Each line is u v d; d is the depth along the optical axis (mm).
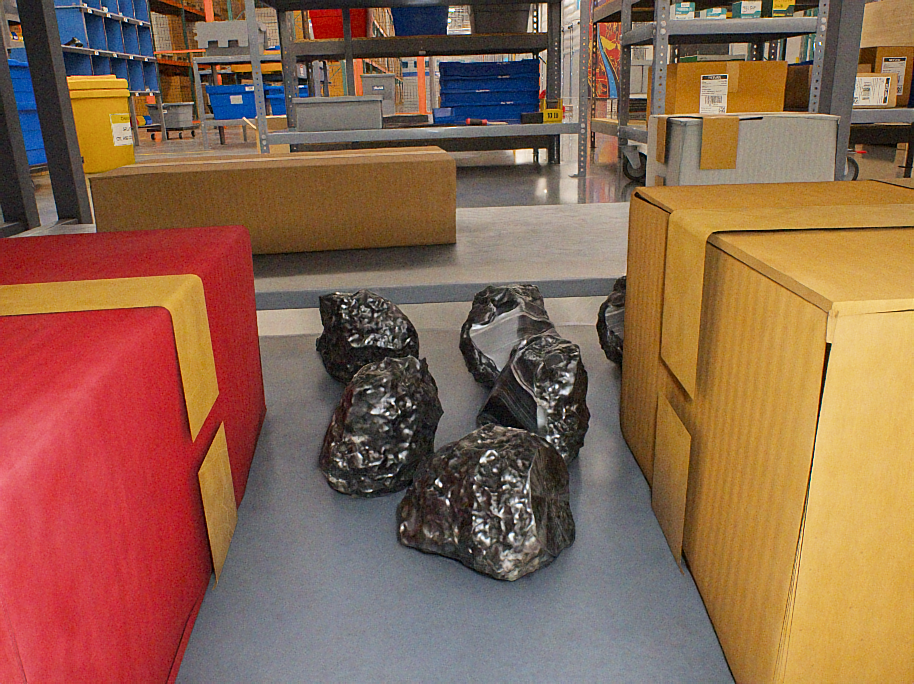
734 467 237
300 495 359
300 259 892
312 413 452
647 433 352
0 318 245
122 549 201
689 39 3073
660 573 292
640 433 365
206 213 900
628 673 242
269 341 591
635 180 3214
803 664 199
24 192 1295
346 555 310
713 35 3067
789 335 195
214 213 901
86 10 6507
